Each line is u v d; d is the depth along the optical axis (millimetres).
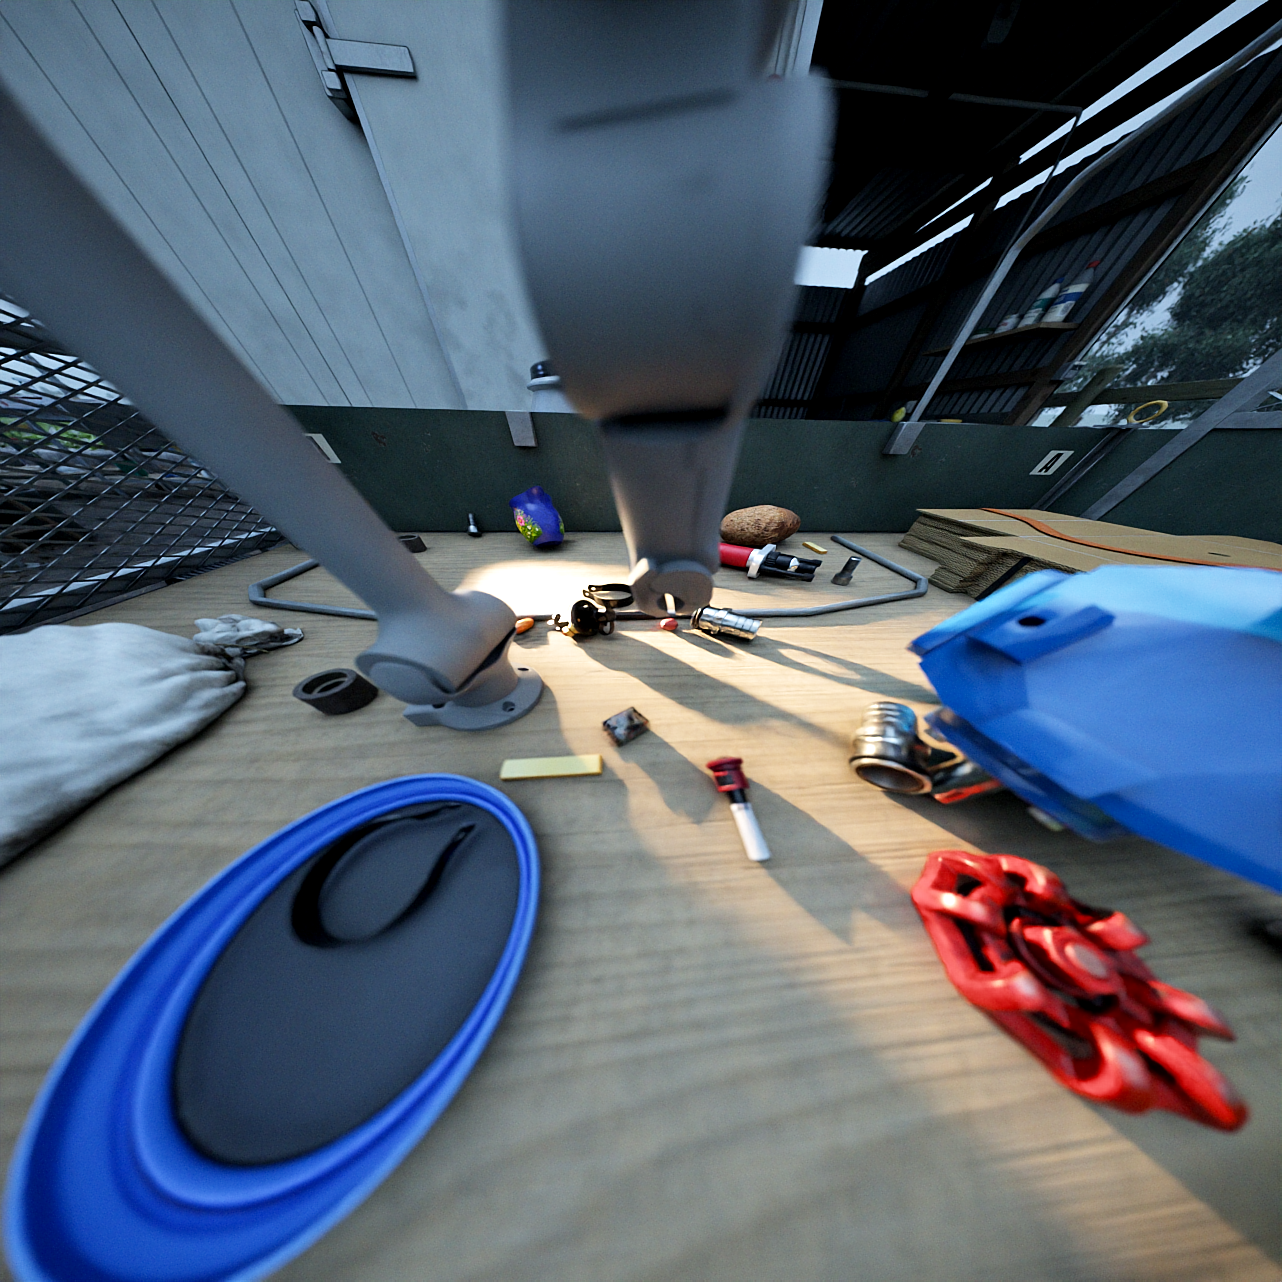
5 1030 138
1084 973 142
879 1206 110
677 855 200
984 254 1852
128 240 99
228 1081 127
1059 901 165
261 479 134
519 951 142
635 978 155
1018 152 1633
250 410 124
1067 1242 106
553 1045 137
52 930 165
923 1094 129
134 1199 104
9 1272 99
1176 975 160
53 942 161
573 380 94
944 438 691
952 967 157
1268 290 21477
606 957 161
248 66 854
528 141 63
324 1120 120
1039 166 1545
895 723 248
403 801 215
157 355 106
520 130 63
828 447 690
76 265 92
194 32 817
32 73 844
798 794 236
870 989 153
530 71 59
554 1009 146
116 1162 108
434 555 650
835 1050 138
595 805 225
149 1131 114
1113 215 1346
